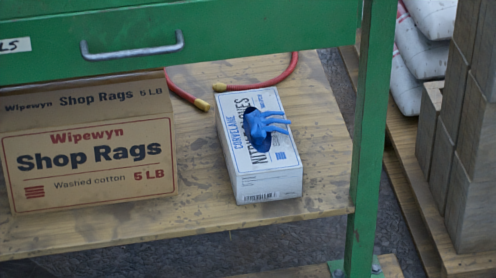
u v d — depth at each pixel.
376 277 2.229
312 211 2.080
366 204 2.088
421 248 2.397
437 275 2.340
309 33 1.756
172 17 1.690
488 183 2.120
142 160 2.042
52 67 1.708
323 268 2.256
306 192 2.118
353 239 2.143
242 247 2.423
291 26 1.741
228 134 2.127
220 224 2.057
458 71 2.107
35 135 1.961
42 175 2.022
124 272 2.371
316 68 2.400
